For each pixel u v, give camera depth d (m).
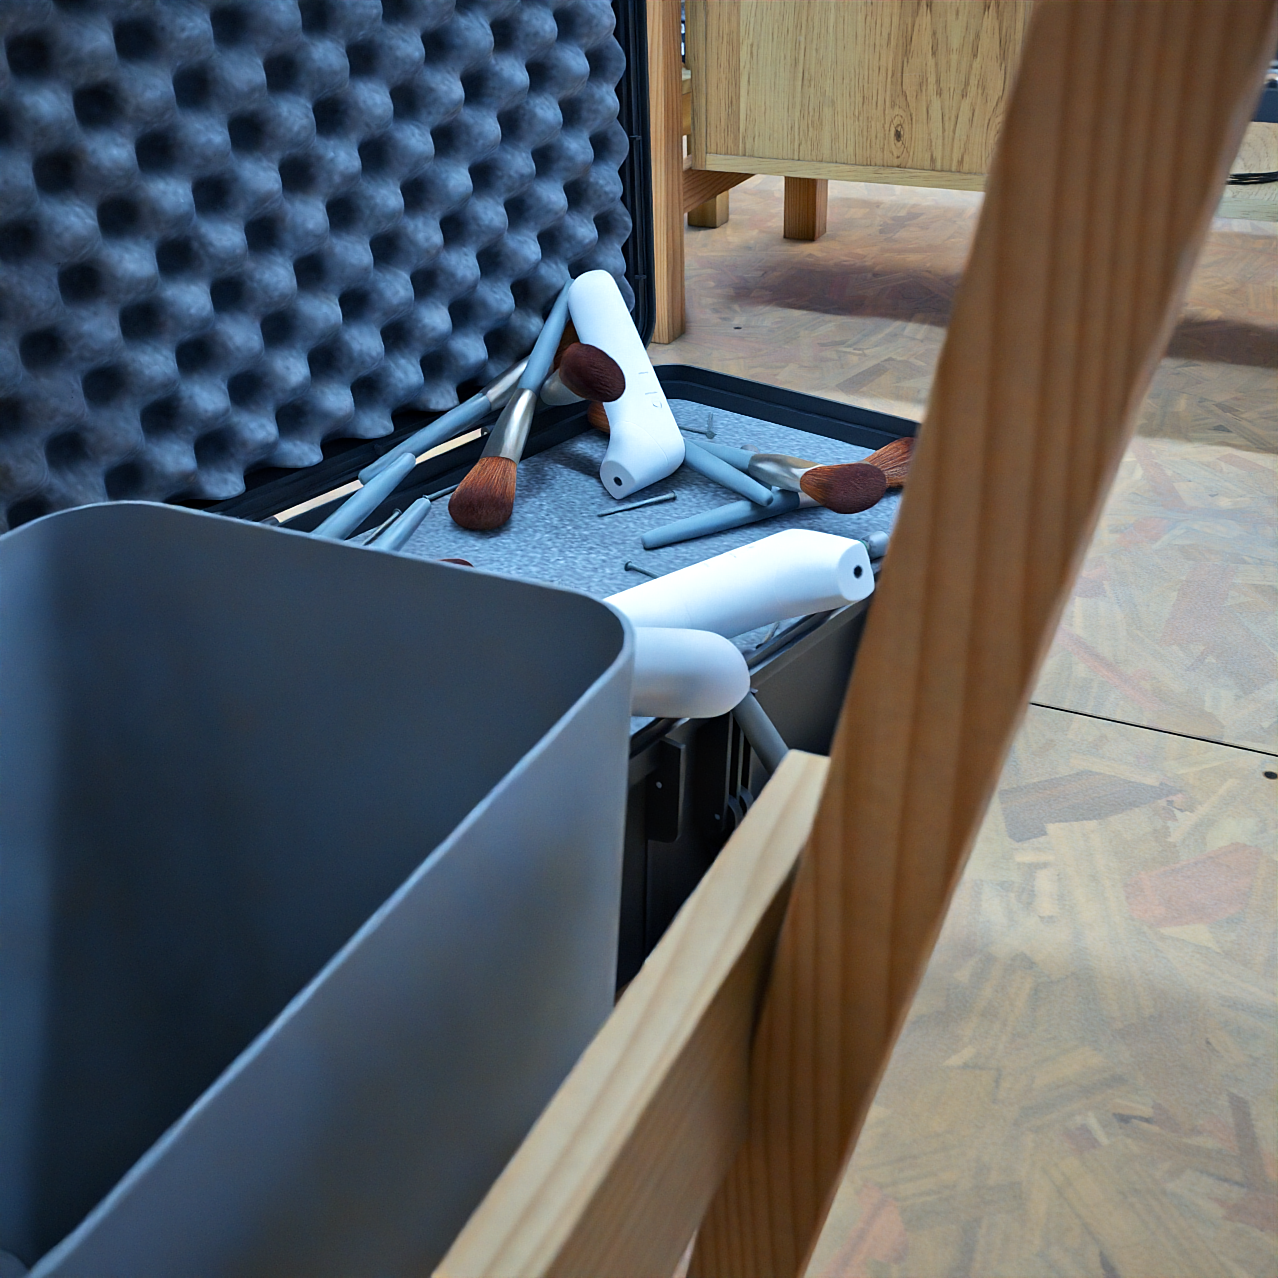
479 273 0.844
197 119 0.683
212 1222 0.235
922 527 0.229
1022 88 0.191
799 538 0.656
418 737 0.420
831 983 0.284
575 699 0.387
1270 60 0.202
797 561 0.644
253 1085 0.236
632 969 0.656
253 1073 0.235
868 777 0.257
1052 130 0.192
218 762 0.465
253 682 0.441
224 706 0.452
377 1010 0.270
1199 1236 0.542
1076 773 0.808
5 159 0.616
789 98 1.368
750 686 0.632
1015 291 0.205
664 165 1.391
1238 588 0.994
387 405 0.833
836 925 0.277
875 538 0.756
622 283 0.962
